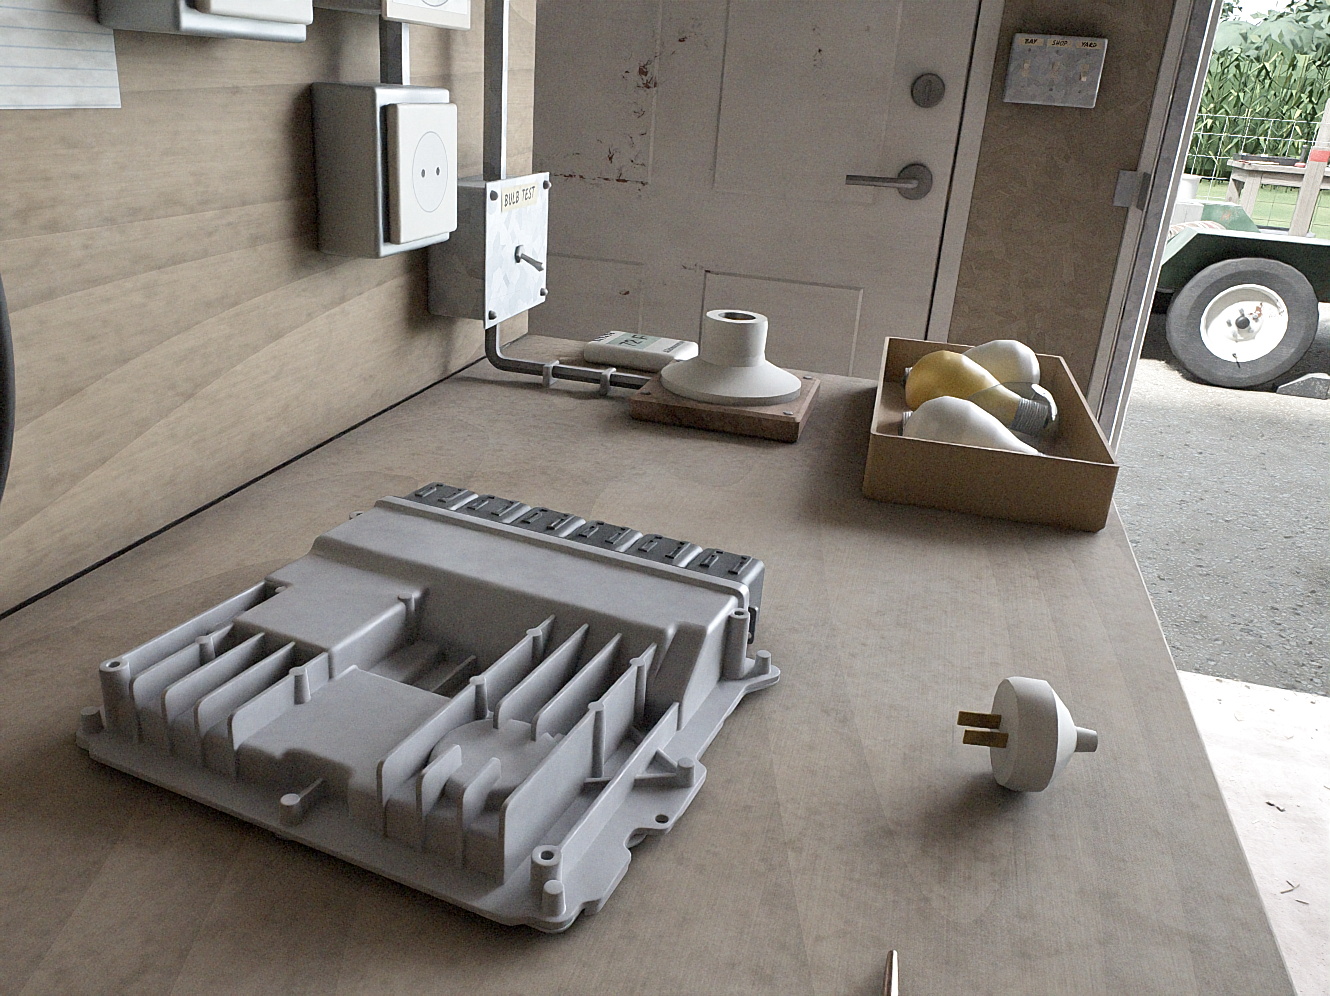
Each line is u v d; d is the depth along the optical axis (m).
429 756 0.365
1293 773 2.018
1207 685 2.309
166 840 0.352
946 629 0.529
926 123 1.896
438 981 0.305
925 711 0.457
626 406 0.848
